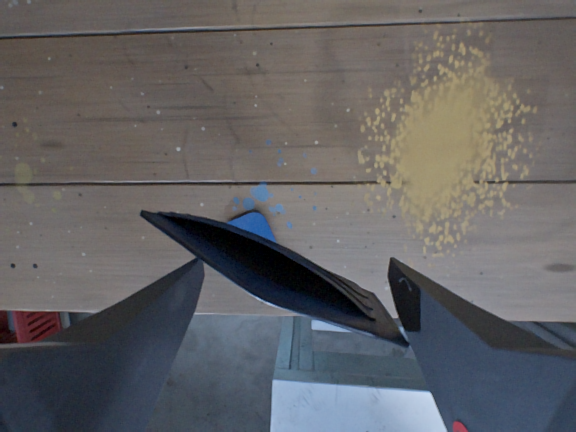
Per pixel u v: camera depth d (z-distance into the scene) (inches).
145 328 3.35
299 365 11.95
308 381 11.10
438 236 10.51
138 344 3.24
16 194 11.21
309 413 11.26
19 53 10.41
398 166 10.18
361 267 10.85
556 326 16.75
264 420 50.67
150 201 10.94
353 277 10.92
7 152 10.98
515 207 10.21
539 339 2.78
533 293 10.62
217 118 10.35
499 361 2.59
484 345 2.75
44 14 10.16
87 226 11.23
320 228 10.72
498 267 10.55
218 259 4.43
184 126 10.45
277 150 10.39
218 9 9.81
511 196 10.16
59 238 11.37
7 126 10.83
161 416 51.76
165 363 3.81
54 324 44.25
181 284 4.08
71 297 11.72
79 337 2.81
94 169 10.88
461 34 9.50
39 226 11.35
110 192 10.98
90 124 10.64
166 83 10.27
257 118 10.27
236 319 48.16
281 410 11.31
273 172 10.51
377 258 10.76
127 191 10.93
